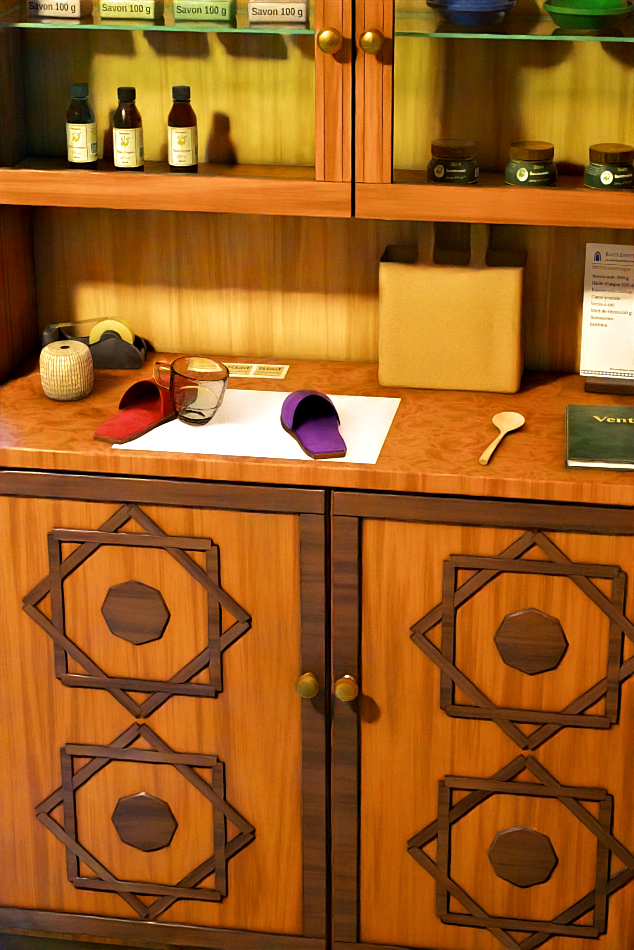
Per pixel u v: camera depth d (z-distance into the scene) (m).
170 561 2.712
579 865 2.777
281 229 2.948
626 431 2.676
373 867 2.838
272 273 2.976
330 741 2.783
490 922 2.832
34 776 2.881
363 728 2.756
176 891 2.906
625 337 2.856
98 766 2.851
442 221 2.670
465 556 2.628
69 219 3.000
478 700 2.704
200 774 2.831
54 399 2.852
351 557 2.655
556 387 2.892
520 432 2.720
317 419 2.738
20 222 2.957
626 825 2.741
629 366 2.870
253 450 2.660
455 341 2.848
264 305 2.997
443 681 2.703
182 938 2.933
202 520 2.681
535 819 2.762
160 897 2.919
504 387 2.862
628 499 2.548
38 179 2.747
